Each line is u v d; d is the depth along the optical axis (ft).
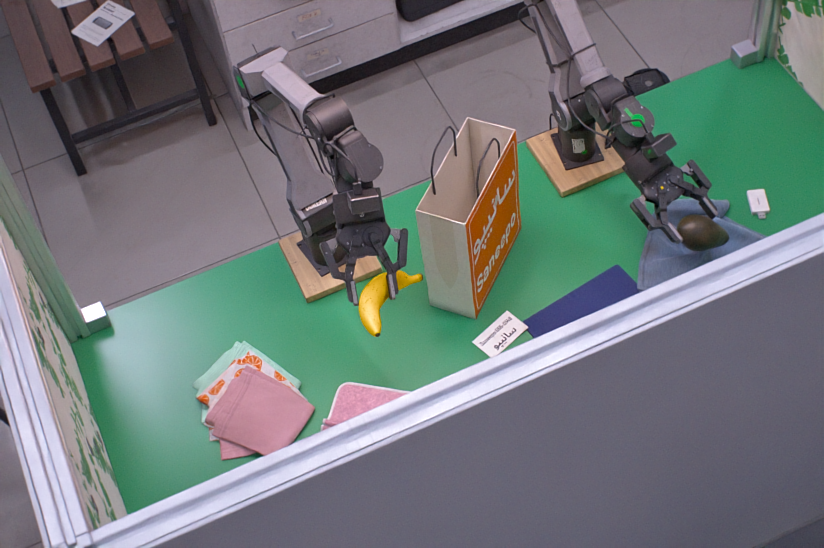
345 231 6.593
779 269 4.788
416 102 12.928
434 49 13.294
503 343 7.639
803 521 6.777
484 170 7.849
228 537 4.534
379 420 4.591
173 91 13.372
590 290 7.796
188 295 8.097
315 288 7.957
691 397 5.227
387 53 13.073
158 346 7.889
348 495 4.666
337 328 7.834
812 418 5.872
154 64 13.640
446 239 7.266
